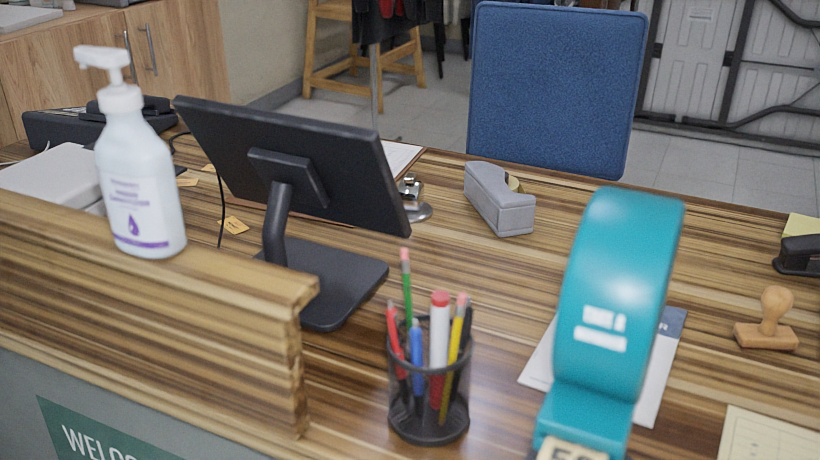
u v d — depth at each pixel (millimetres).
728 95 3159
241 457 775
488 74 1816
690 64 3222
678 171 2985
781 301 747
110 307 696
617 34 1674
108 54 558
